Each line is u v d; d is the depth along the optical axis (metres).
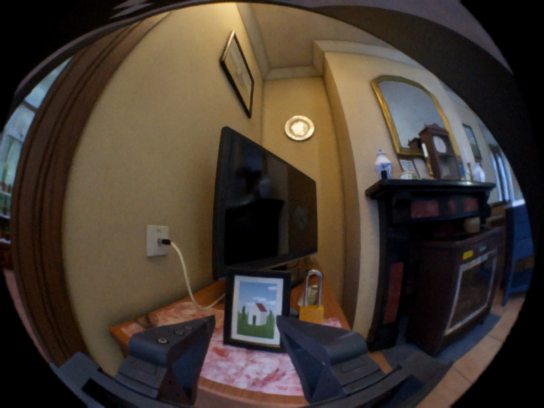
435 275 0.536
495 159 0.904
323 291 0.522
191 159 0.545
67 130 0.118
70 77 0.082
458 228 0.866
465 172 0.737
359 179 0.989
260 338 0.230
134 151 0.306
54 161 0.103
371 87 1.085
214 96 0.674
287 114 1.600
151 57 0.280
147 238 0.341
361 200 0.965
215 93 0.680
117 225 0.261
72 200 0.155
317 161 1.452
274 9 0.863
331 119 1.499
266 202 0.622
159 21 0.225
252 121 1.308
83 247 0.170
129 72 0.231
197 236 0.571
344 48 1.183
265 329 0.236
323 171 1.425
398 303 0.697
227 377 0.141
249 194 0.551
